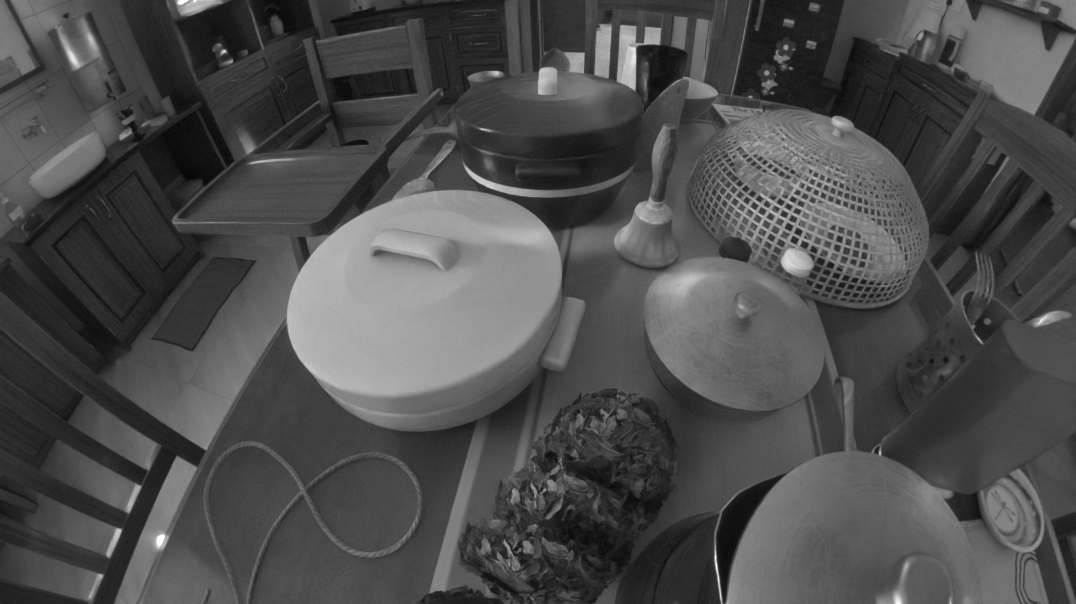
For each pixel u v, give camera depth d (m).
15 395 0.255
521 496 0.221
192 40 1.667
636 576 0.183
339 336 0.259
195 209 0.633
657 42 4.261
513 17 2.432
